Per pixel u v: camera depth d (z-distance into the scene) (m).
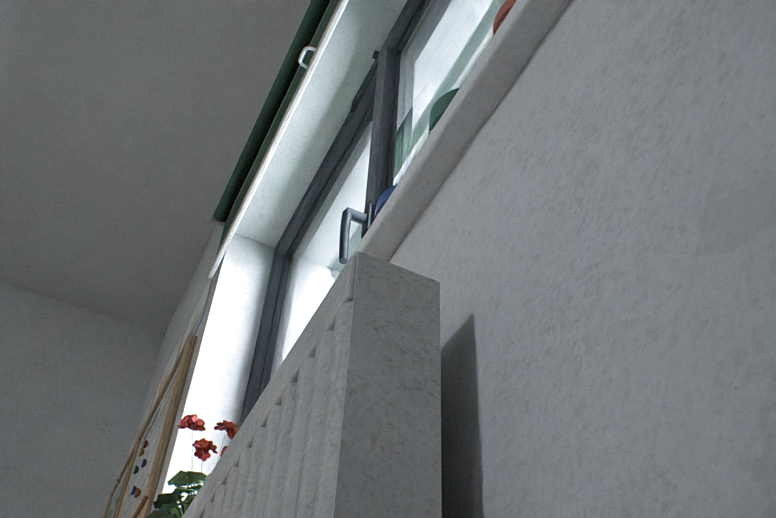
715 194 0.388
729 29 0.425
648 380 0.386
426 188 0.773
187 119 2.705
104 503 2.892
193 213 2.993
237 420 2.017
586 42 0.582
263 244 2.451
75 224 3.049
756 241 0.351
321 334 0.571
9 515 2.722
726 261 0.365
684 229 0.401
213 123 2.713
